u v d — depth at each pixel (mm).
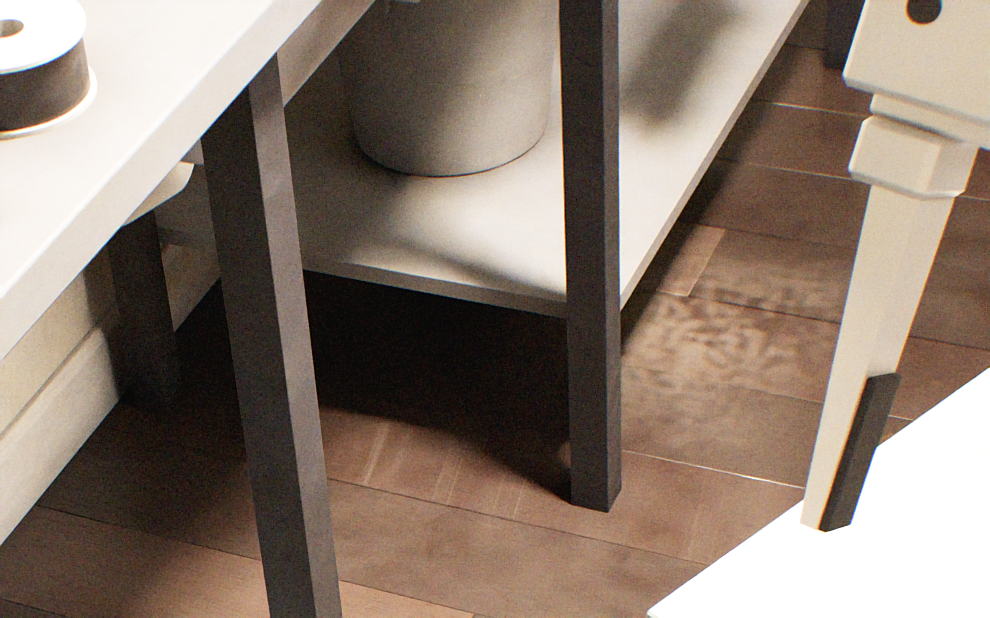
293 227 1494
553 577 2269
